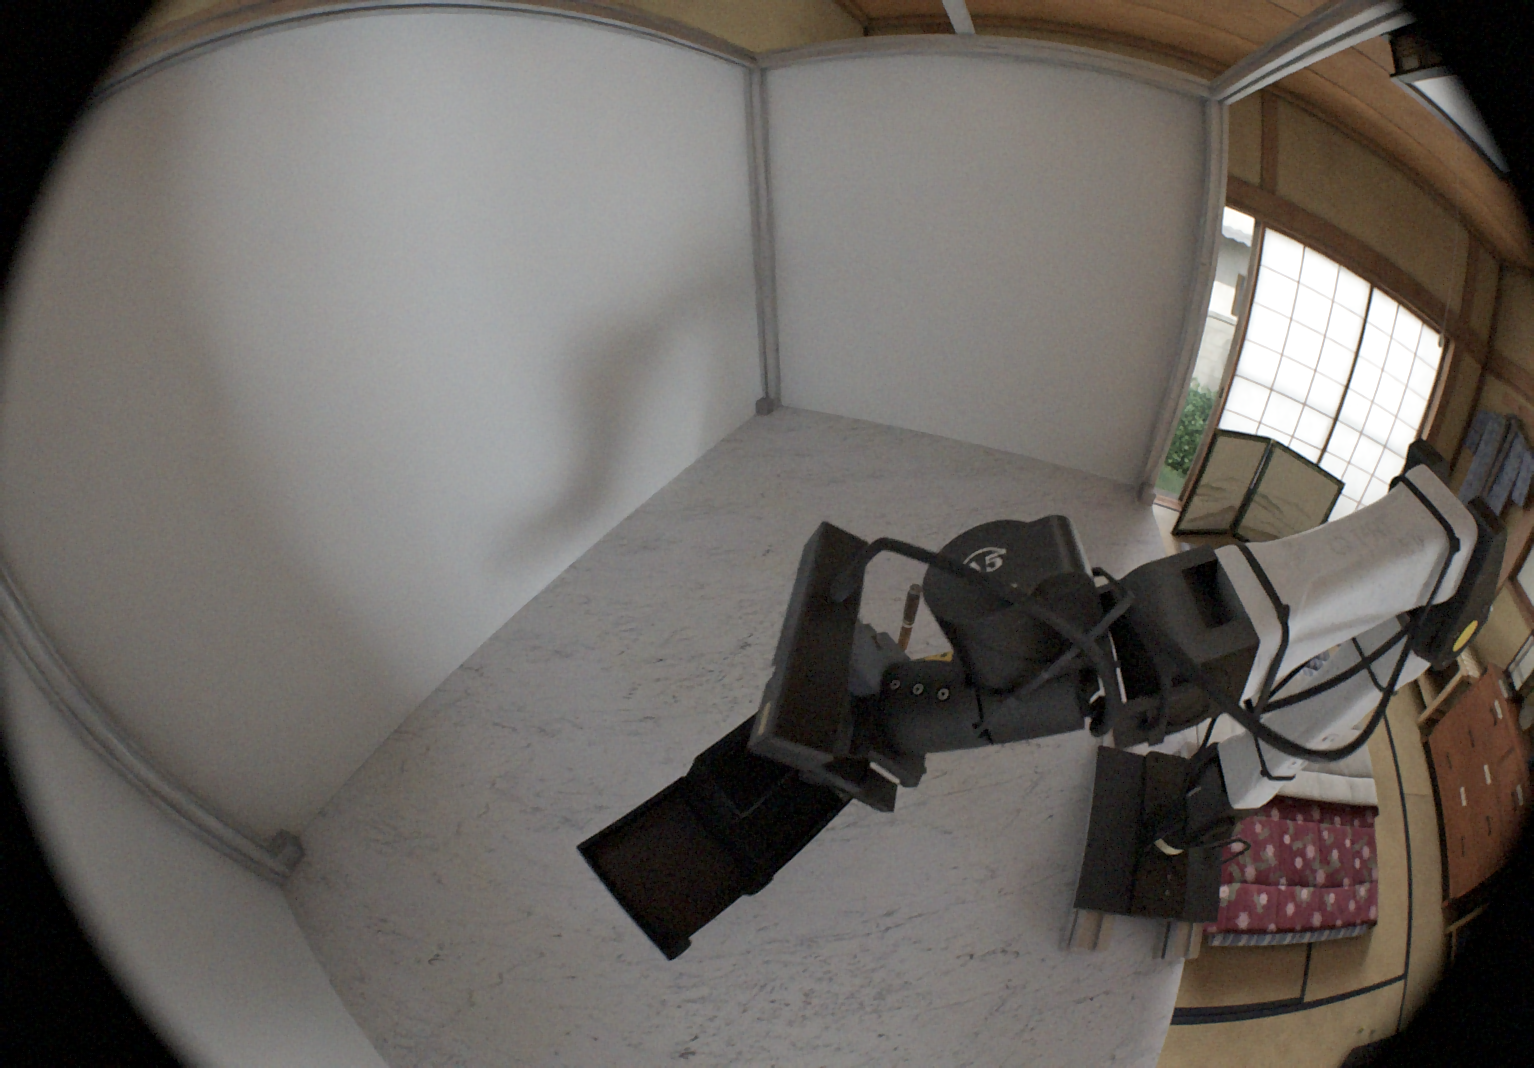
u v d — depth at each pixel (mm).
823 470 993
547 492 694
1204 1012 364
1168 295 651
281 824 282
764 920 341
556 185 518
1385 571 80
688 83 633
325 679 380
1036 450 999
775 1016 257
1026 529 175
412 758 453
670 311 836
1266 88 648
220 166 116
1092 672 189
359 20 147
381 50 199
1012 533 179
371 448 411
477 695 550
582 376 696
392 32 194
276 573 314
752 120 815
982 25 1334
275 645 314
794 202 933
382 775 422
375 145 270
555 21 360
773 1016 257
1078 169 611
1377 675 105
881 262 933
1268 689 122
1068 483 922
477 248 456
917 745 224
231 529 255
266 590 303
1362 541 96
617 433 807
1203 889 233
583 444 740
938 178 763
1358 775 593
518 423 610
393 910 279
